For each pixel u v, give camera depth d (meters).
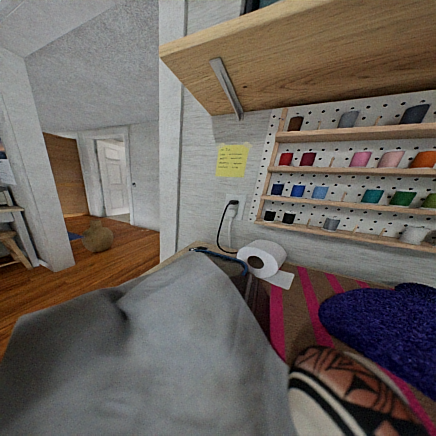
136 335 0.189
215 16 0.368
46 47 0.957
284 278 0.351
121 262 1.545
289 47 0.210
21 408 0.126
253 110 0.388
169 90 0.449
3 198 1.180
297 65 0.239
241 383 0.147
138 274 1.370
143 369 0.162
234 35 0.199
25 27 0.707
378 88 0.277
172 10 0.387
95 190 2.987
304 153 0.325
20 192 1.155
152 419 0.127
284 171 0.354
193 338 0.161
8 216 1.158
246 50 0.219
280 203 0.409
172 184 0.542
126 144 2.310
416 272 0.352
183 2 0.373
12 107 0.907
